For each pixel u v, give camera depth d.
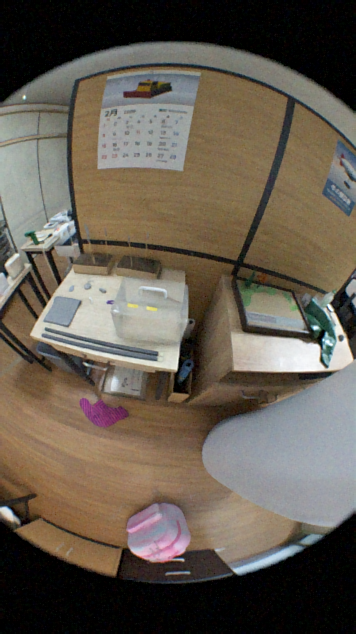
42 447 0.631
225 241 0.604
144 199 0.504
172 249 0.660
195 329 1.095
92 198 0.496
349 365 0.255
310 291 0.713
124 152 0.359
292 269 0.640
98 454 0.722
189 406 1.018
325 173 0.267
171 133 0.306
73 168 0.386
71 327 0.485
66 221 0.920
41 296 0.831
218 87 0.137
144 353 0.469
